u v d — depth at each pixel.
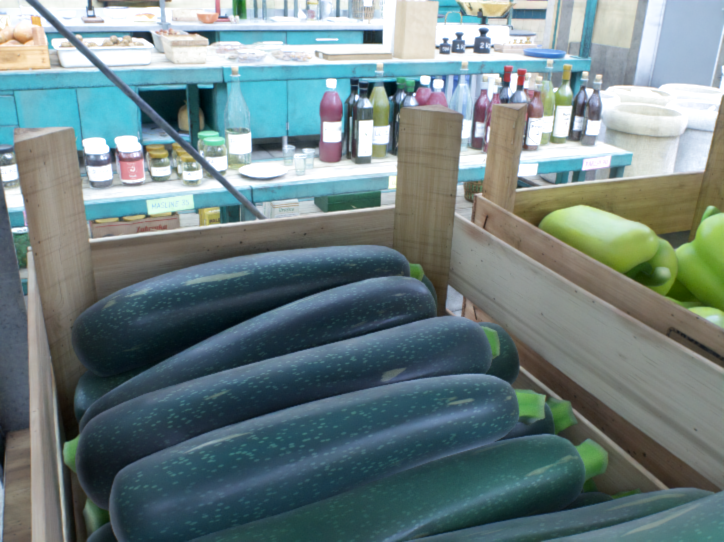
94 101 4.208
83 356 0.401
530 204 0.575
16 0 5.465
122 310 0.403
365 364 0.337
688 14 6.819
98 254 0.442
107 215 1.896
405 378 0.343
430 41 2.516
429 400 0.304
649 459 0.410
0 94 3.983
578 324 0.402
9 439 0.477
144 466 0.269
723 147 0.632
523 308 0.449
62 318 0.424
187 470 0.266
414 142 0.497
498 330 0.426
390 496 0.286
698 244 0.542
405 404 0.300
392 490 0.289
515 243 0.508
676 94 3.417
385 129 2.351
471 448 0.322
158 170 2.039
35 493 0.233
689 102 3.168
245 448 0.273
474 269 0.495
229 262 0.429
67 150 0.404
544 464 0.324
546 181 3.361
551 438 0.339
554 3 7.650
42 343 0.364
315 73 2.299
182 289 0.411
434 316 0.423
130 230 2.373
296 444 0.278
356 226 0.516
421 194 0.511
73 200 0.416
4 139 4.084
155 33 2.454
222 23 4.397
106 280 0.451
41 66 2.017
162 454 0.274
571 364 0.413
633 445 0.421
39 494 0.232
